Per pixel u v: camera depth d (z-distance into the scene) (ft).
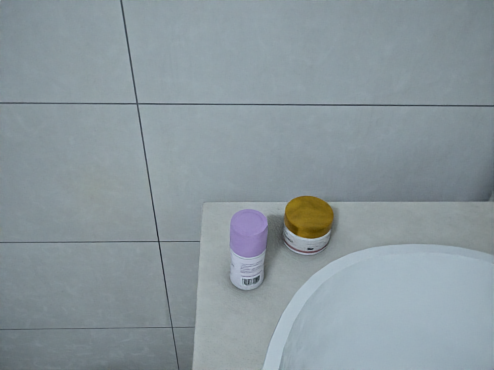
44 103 2.158
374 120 2.276
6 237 2.768
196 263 2.986
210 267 1.876
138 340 3.605
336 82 2.127
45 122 2.228
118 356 3.764
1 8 1.858
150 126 2.261
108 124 2.247
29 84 2.089
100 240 2.810
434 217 2.122
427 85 2.152
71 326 3.444
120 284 3.113
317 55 2.034
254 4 1.876
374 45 2.011
